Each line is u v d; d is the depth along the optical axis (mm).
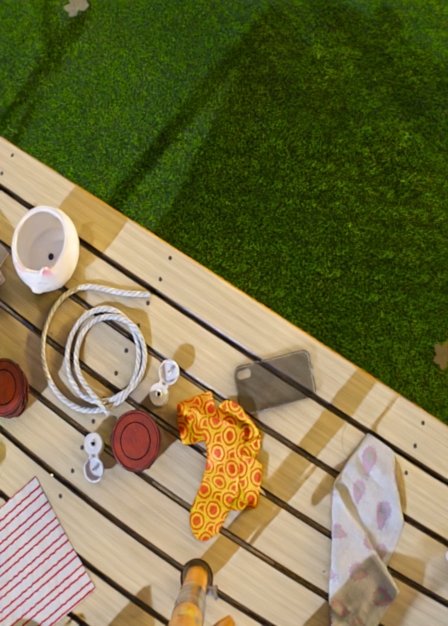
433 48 2080
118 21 2102
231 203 1895
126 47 2051
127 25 2093
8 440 962
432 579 899
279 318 1019
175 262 1045
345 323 1796
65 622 883
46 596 892
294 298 1820
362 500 932
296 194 1912
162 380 969
